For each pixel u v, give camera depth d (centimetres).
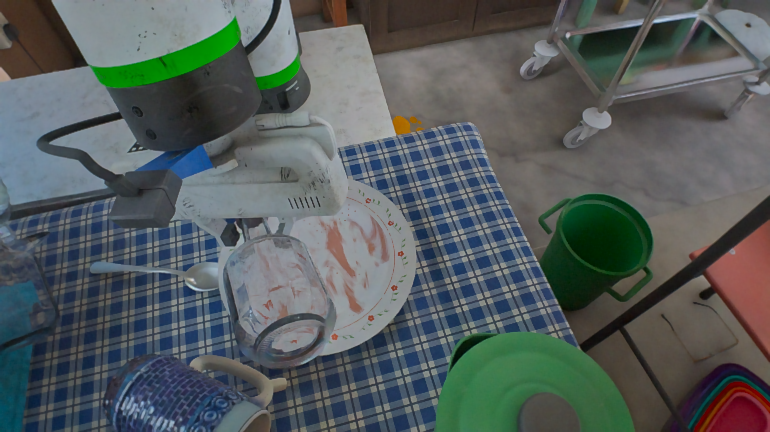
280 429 45.6
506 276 54.4
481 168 63.5
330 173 35.0
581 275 93.2
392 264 53.6
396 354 49.7
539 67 178.8
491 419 28.0
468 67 188.2
